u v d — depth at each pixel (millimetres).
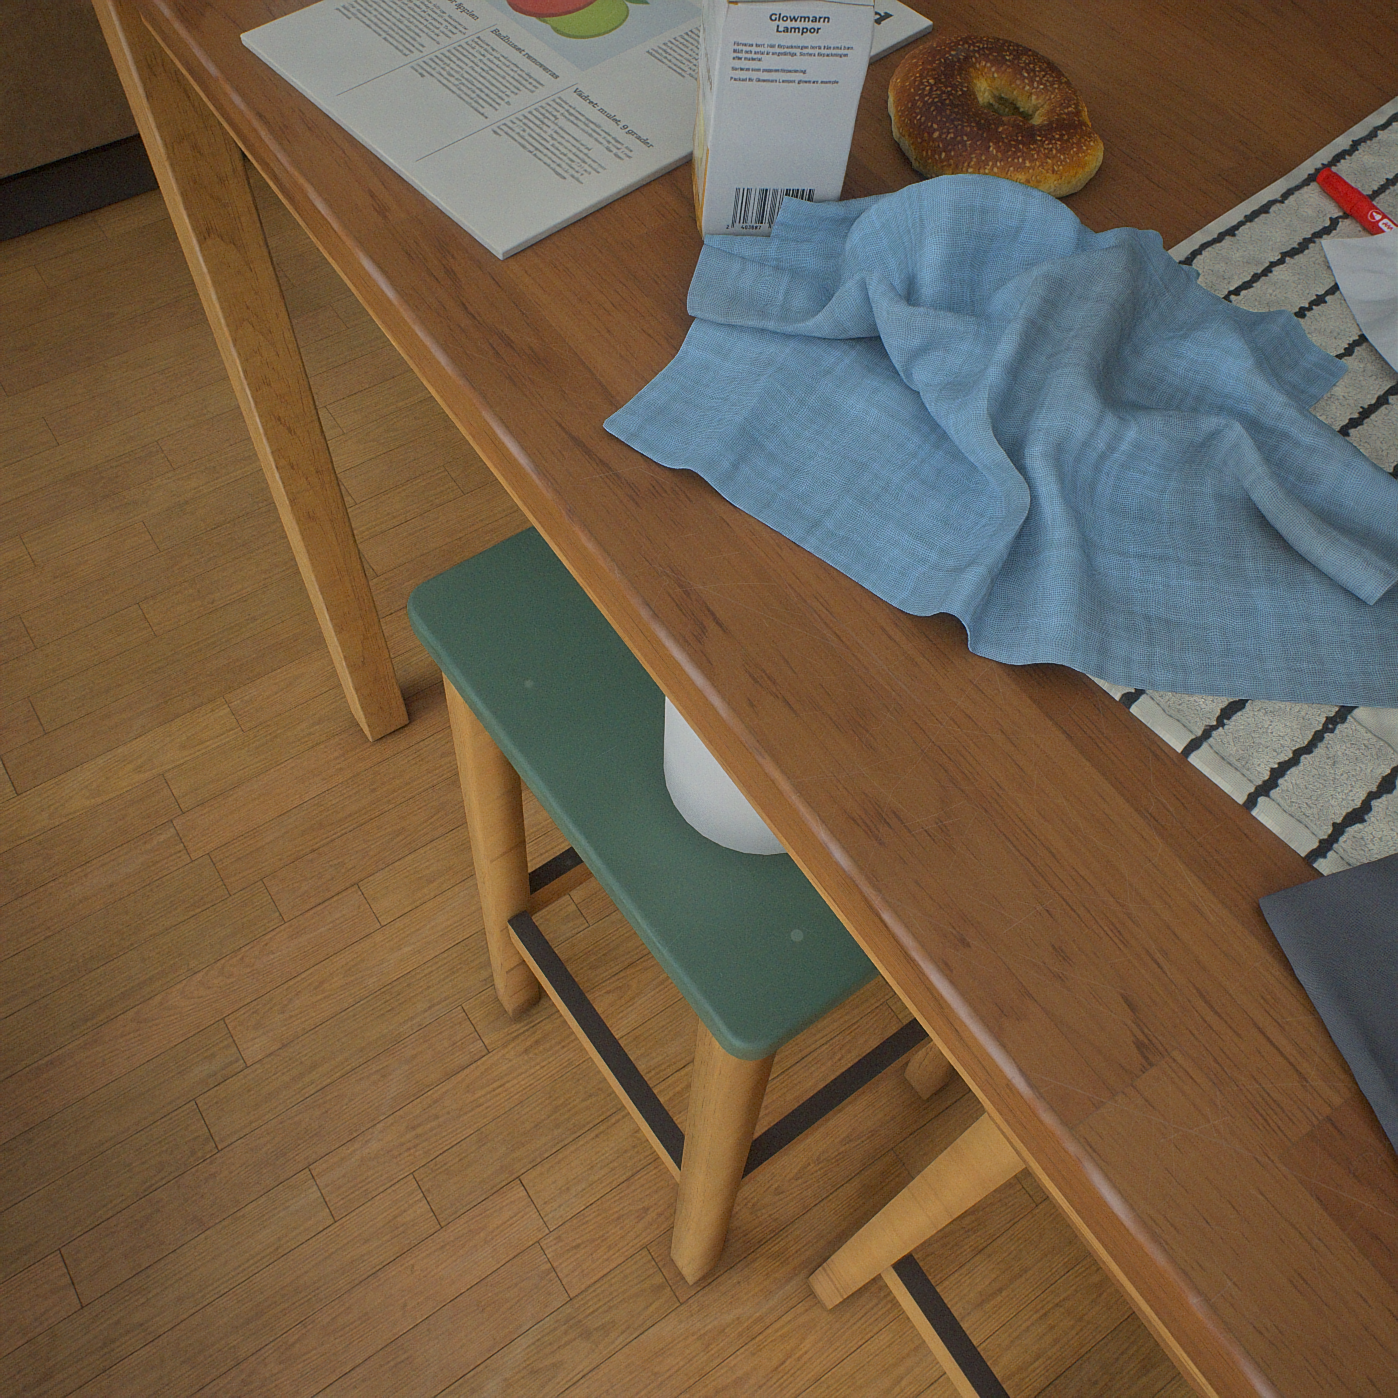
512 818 1050
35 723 1629
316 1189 1348
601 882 740
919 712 448
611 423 510
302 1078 1408
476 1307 1295
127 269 2077
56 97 1926
